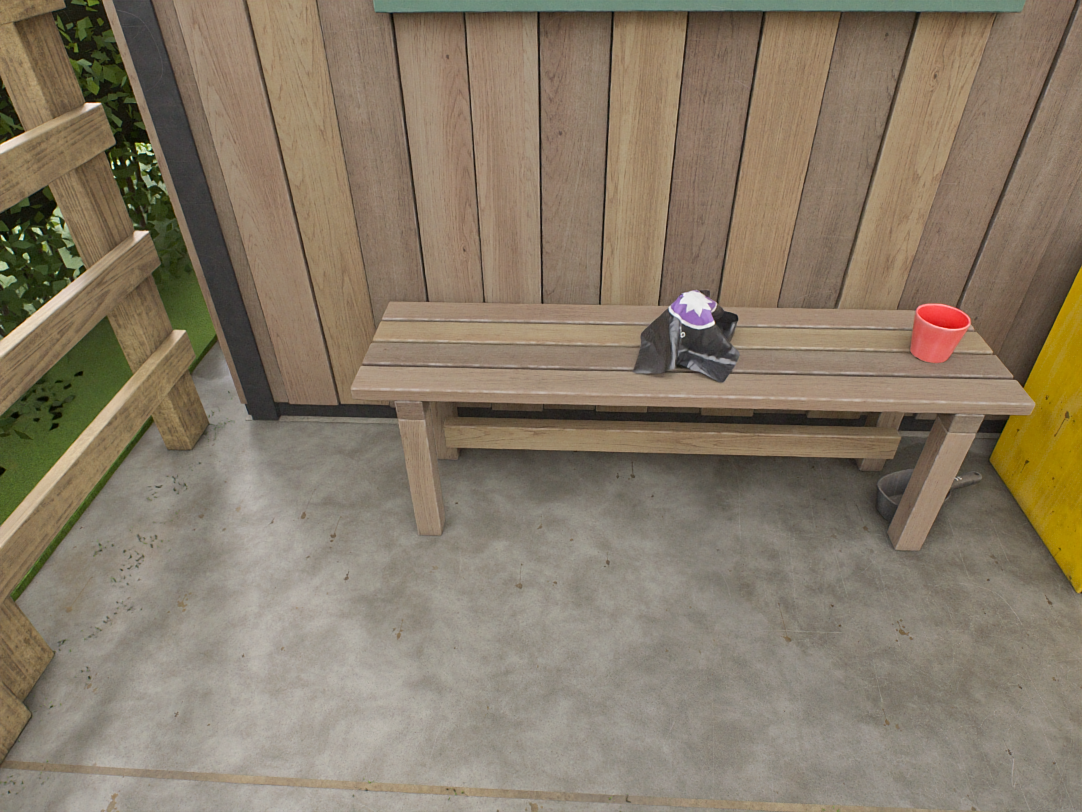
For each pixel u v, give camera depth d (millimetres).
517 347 1578
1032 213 1589
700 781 1262
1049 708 1359
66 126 1422
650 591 1594
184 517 1792
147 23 1444
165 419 1929
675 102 1486
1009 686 1397
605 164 1599
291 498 1842
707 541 1709
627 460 1944
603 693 1399
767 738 1322
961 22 1364
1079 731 1322
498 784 1262
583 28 1418
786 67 1432
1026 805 1219
